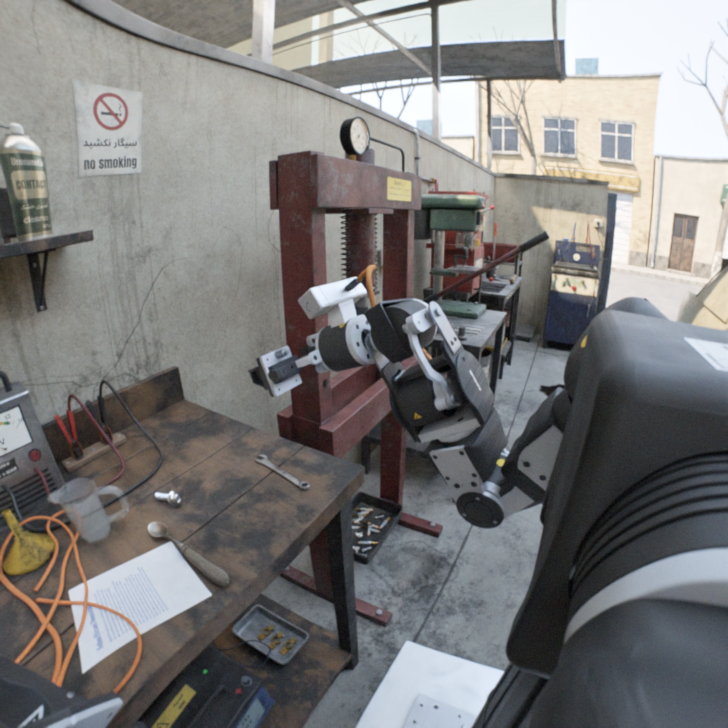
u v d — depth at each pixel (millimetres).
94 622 329
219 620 381
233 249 1032
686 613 63
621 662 58
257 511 566
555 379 3033
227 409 1119
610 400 114
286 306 854
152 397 835
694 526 76
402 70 3751
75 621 327
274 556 481
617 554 92
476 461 372
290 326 866
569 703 53
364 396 1058
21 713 148
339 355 420
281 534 522
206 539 499
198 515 545
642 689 50
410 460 2067
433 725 480
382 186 937
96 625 326
